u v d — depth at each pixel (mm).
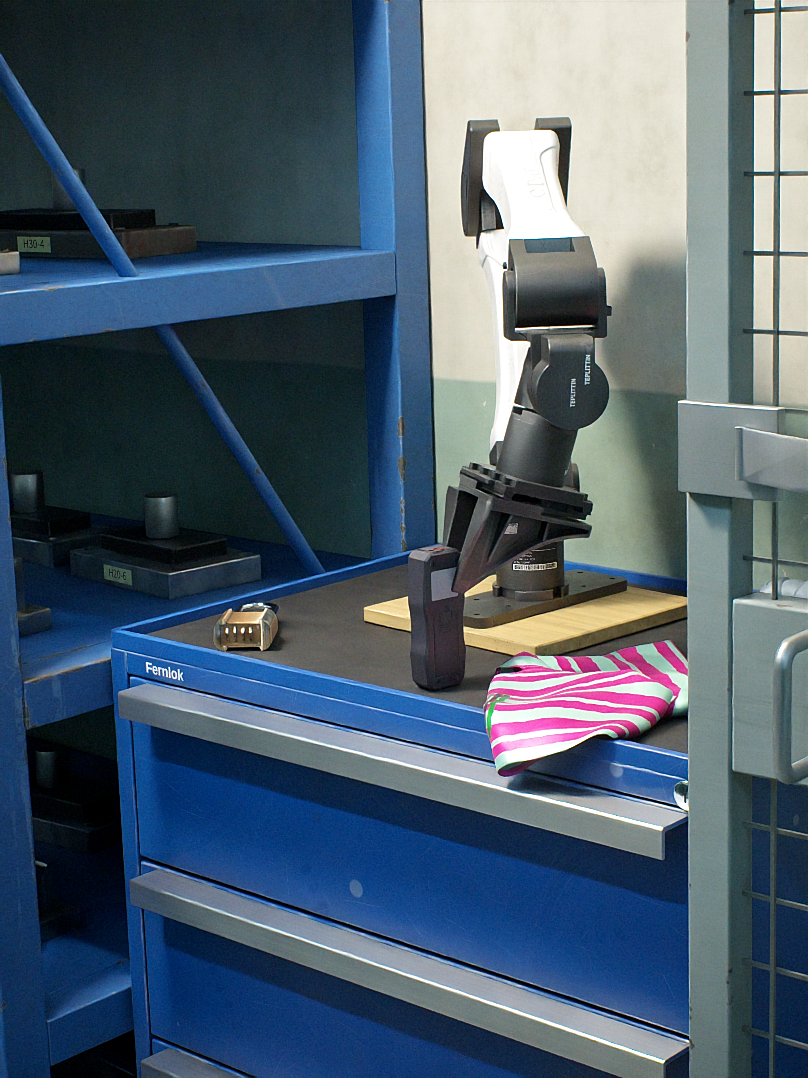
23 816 1844
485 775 1570
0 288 1807
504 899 1605
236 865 1815
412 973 1645
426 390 2177
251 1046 1844
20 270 1968
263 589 2016
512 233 1693
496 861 1604
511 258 1670
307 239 2274
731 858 1409
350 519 2304
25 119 1785
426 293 2160
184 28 2346
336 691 1691
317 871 1745
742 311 1342
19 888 1850
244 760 1783
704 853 1420
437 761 1607
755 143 1874
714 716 1395
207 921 1801
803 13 1819
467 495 1698
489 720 1565
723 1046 1439
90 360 2560
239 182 2330
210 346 2409
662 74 1928
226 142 2333
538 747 1524
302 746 1680
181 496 2490
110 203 2484
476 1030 1650
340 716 1693
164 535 2191
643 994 1527
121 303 1859
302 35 2226
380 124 2101
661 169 1947
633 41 1943
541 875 1575
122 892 2199
